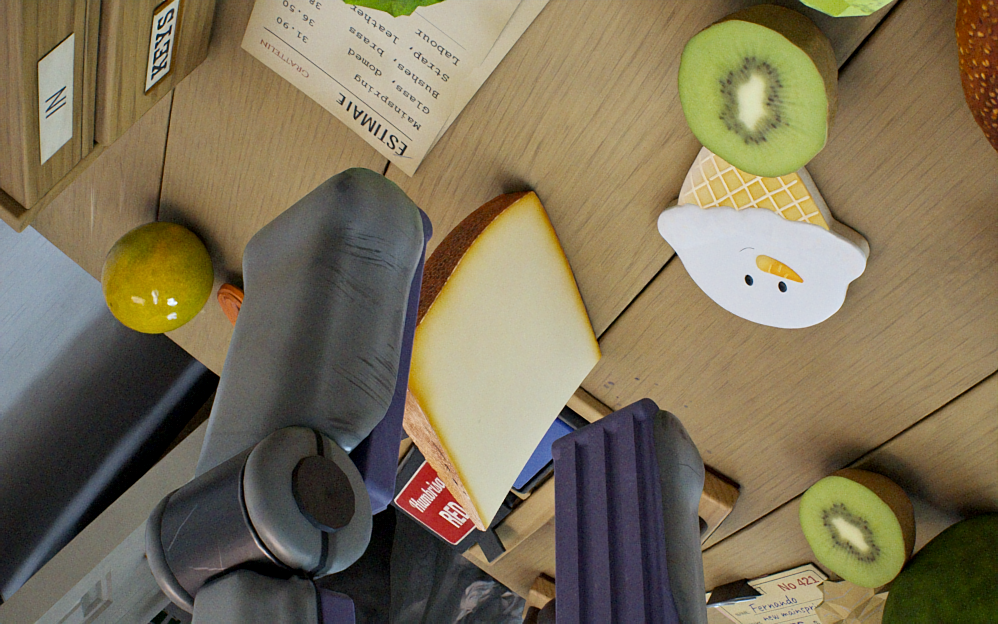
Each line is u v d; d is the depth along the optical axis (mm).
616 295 510
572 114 442
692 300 485
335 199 106
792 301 438
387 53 469
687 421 551
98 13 402
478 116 471
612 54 409
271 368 94
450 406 452
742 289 448
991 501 471
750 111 347
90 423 1383
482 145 484
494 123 469
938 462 473
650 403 138
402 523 1184
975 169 356
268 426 89
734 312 462
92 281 1068
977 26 290
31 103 399
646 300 501
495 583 959
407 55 463
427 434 448
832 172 393
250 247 112
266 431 88
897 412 465
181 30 472
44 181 456
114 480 1718
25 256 875
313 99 517
